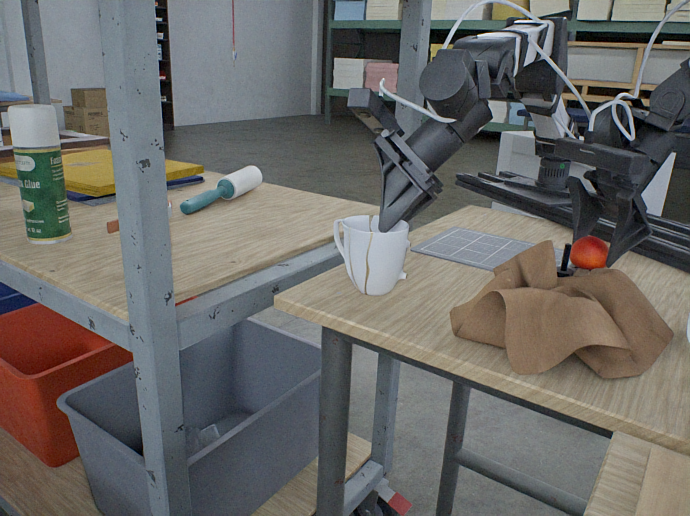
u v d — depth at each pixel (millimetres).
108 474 985
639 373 542
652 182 2417
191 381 1273
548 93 896
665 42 4223
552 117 967
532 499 1446
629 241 800
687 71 716
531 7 7218
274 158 6167
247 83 9615
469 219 1073
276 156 6296
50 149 800
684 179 6071
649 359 569
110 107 540
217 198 1083
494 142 8281
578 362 565
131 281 600
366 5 8715
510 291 553
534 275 656
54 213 828
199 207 1033
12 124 776
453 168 6042
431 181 685
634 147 787
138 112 532
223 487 980
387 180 717
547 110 950
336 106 11061
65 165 1218
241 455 997
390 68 8738
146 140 547
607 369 529
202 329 675
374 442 1268
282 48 10129
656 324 579
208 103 9005
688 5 6173
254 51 9572
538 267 653
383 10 8484
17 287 785
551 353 535
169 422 664
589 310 530
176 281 720
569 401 501
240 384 1403
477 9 7640
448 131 692
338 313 652
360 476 1233
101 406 1083
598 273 641
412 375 2007
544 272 631
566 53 878
